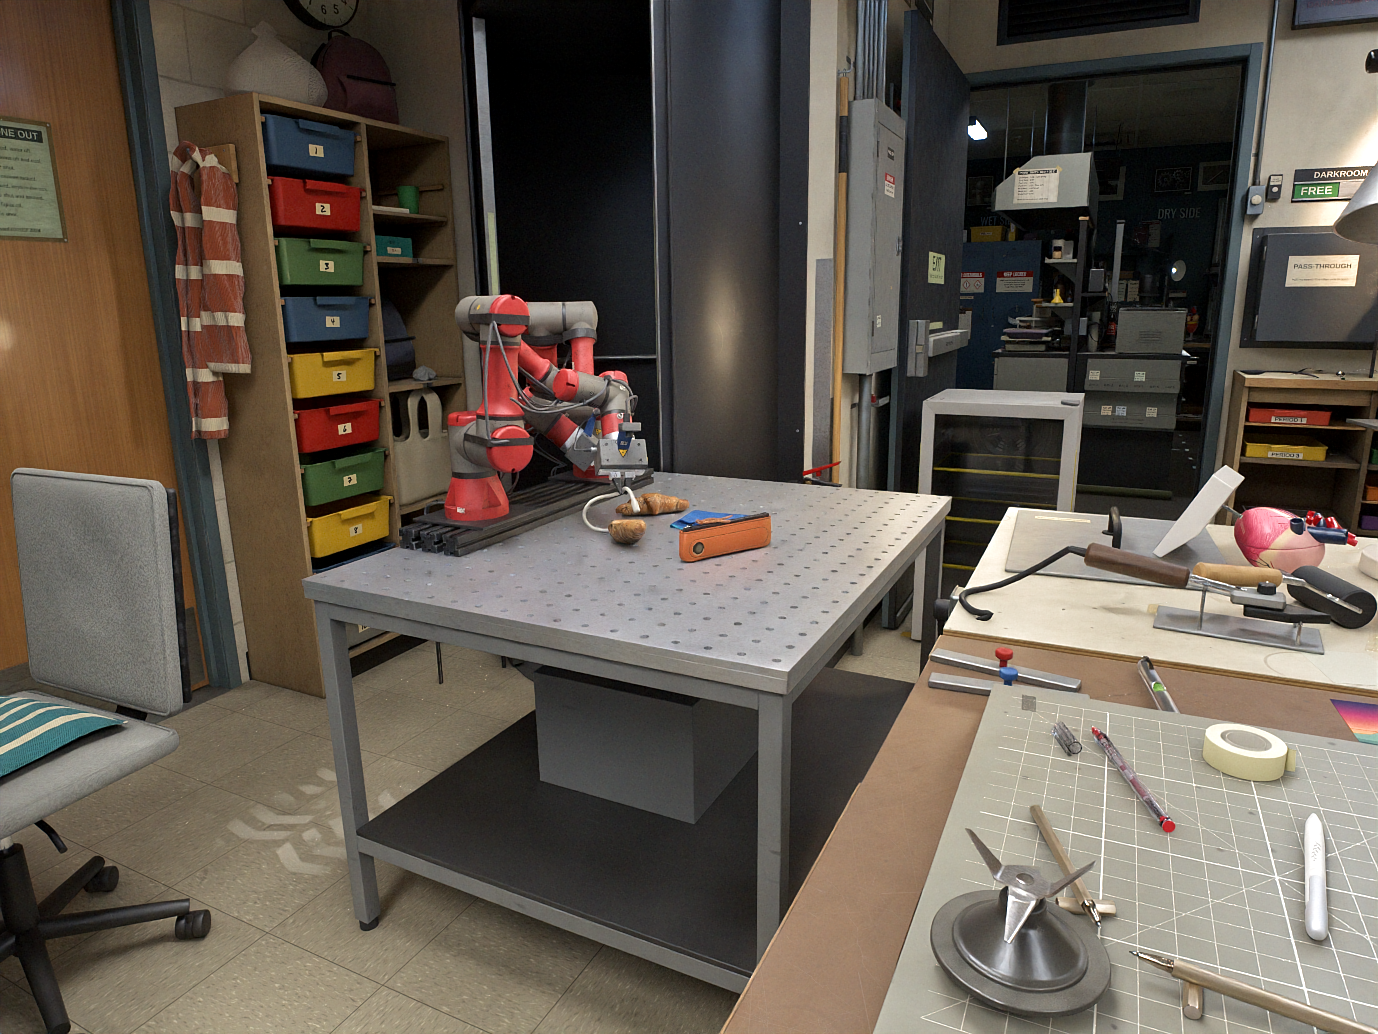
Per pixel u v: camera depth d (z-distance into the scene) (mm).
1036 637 985
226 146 2305
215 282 2320
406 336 3036
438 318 3082
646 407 3374
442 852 1530
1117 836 570
